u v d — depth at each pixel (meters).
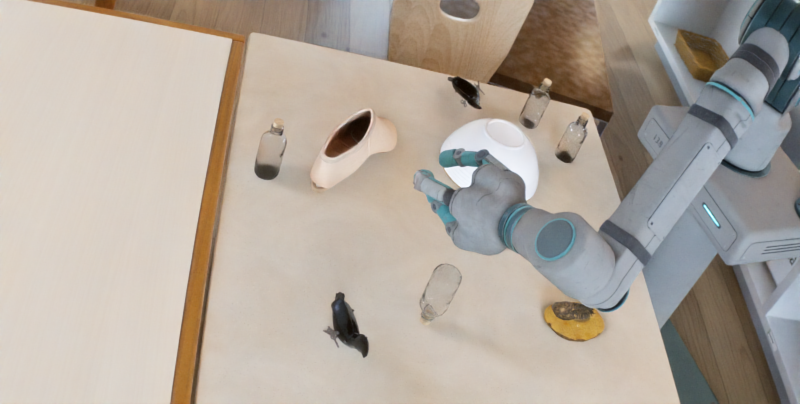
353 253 1.251
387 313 1.188
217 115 1.366
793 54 1.022
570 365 1.217
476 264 1.311
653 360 1.273
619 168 2.997
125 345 1.004
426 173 1.172
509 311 1.260
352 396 1.071
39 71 1.308
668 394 1.230
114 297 1.049
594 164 1.601
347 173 1.328
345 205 1.319
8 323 0.967
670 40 3.640
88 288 1.045
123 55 1.400
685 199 1.017
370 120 1.482
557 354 1.225
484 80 2.063
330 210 1.301
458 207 1.075
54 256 1.063
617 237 1.015
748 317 2.622
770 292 2.552
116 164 1.215
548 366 1.204
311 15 3.114
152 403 0.959
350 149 1.303
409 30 1.994
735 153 1.431
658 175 1.023
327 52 1.603
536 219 1.007
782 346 2.381
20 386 0.913
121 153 1.235
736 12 3.605
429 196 1.130
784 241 1.373
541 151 1.578
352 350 1.124
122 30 1.449
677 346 1.978
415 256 1.285
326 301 1.171
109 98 1.313
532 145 1.473
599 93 2.427
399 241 1.298
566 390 1.180
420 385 1.115
